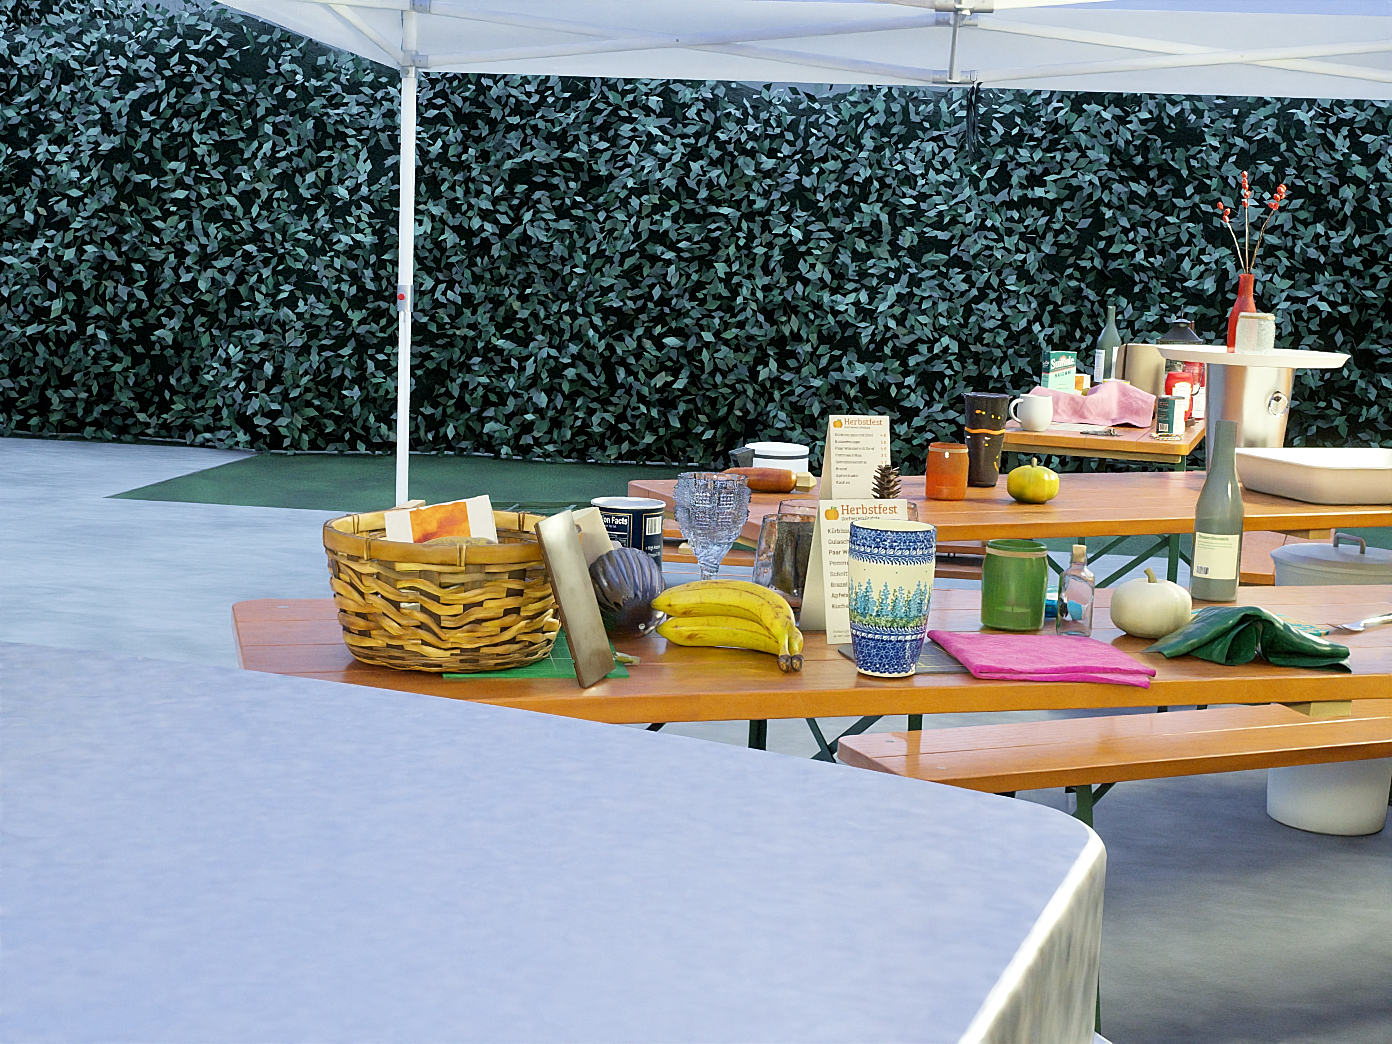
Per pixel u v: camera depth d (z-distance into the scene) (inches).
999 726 113.44
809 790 27.53
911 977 20.42
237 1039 18.14
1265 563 183.53
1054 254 394.38
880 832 25.62
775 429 397.97
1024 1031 20.86
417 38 271.95
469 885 22.81
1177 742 111.28
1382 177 378.40
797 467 293.87
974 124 256.25
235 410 407.03
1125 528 121.39
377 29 259.82
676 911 22.19
